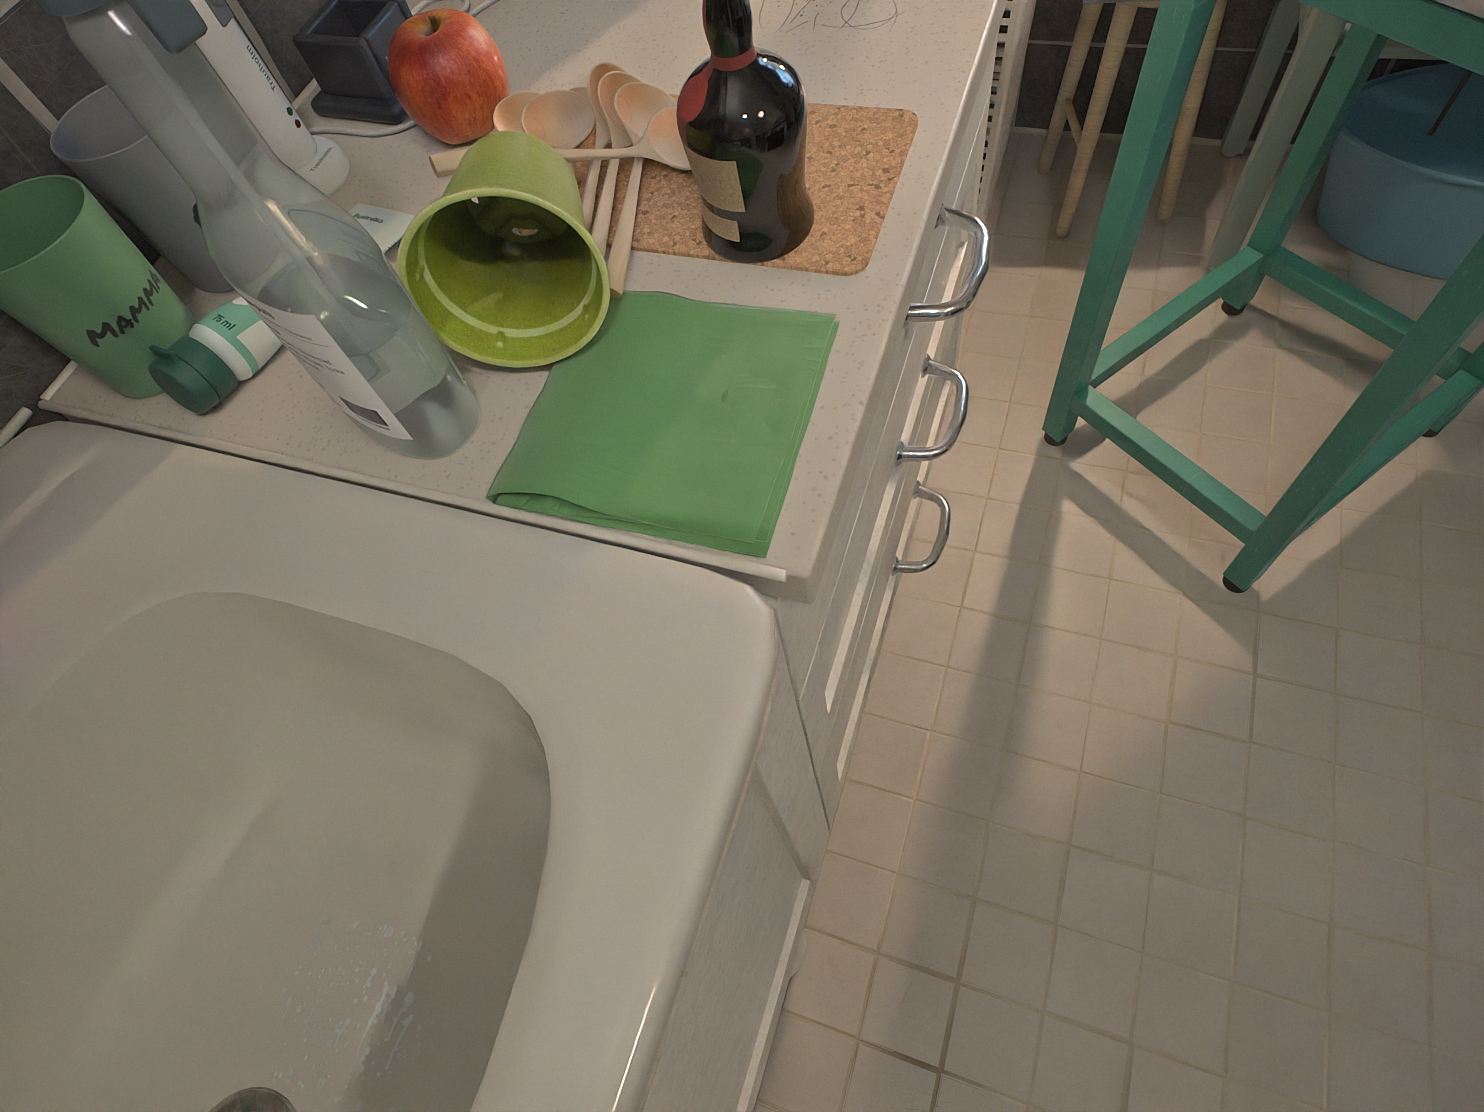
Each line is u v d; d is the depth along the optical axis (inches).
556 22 23.45
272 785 18.95
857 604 26.83
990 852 42.94
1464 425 50.28
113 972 17.19
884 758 46.04
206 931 17.84
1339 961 38.48
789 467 14.91
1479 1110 35.26
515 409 16.71
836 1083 39.18
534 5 24.07
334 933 17.53
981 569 50.57
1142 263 60.10
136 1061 16.81
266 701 18.41
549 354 16.45
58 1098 16.40
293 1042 16.66
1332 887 39.93
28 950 15.90
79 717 15.78
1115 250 39.94
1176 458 46.08
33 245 17.22
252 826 18.69
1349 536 48.07
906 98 19.52
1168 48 31.96
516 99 20.06
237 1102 16.26
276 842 18.55
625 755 12.80
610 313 17.08
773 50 21.23
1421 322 30.08
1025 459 53.78
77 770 16.04
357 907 17.69
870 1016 40.25
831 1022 40.40
